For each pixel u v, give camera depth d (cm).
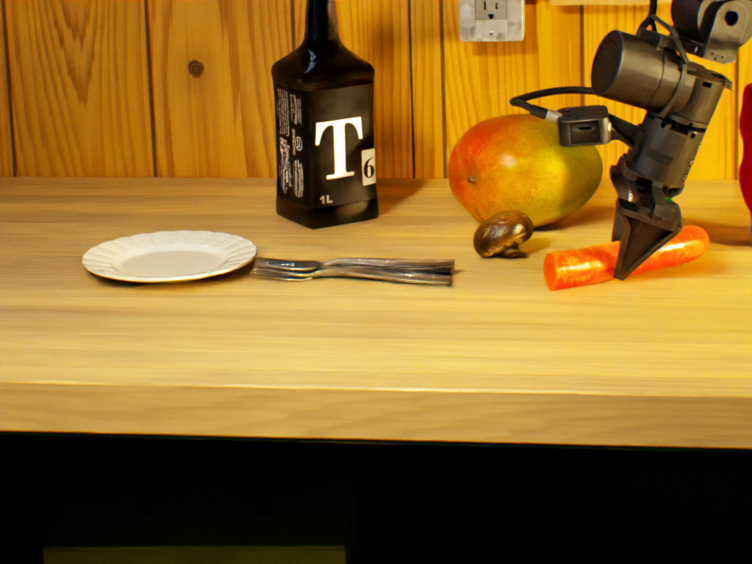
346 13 229.3
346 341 174.9
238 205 222.2
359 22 229.3
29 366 171.1
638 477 234.3
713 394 159.3
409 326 178.4
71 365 171.2
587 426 161.2
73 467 241.4
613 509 235.6
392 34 229.0
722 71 224.4
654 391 160.2
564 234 206.3
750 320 177.0
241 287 191.7
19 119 237.6
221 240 203.4
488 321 179.1
